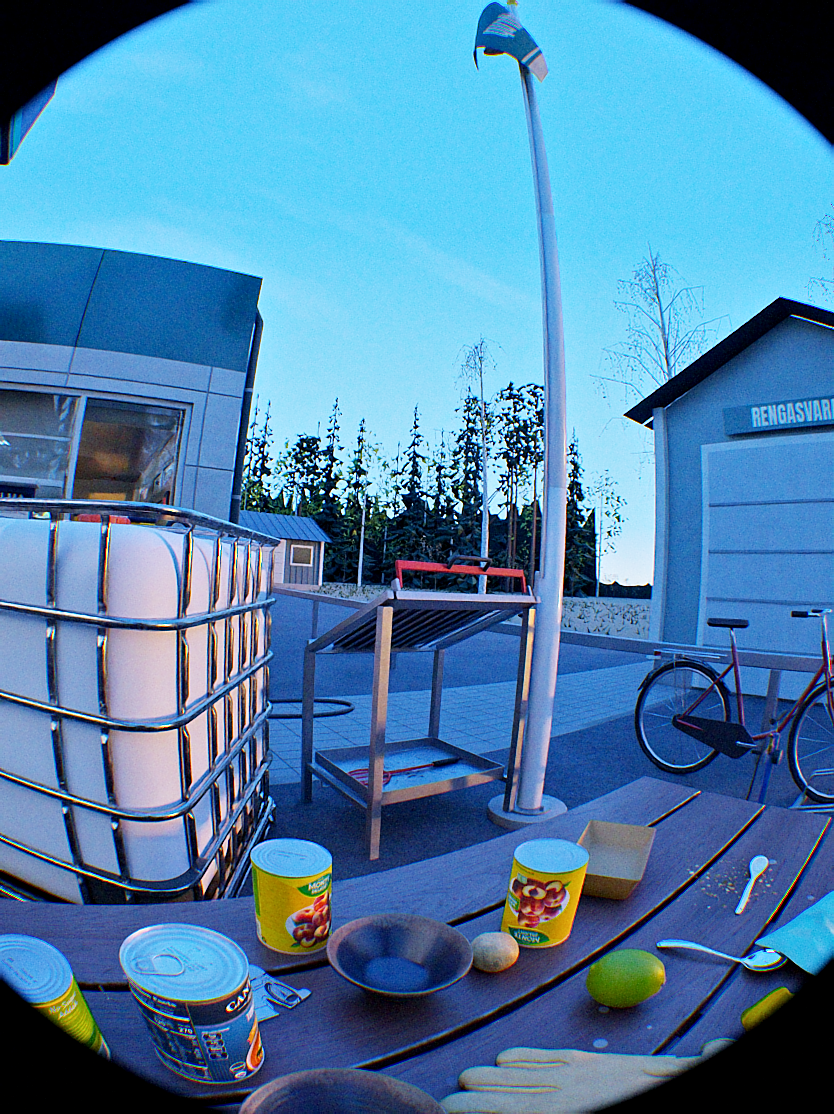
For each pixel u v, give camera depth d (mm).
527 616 2270
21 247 2901
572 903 426
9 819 937
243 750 1618
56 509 949
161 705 1034
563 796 2517
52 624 955
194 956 250
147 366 3687
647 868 562
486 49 2546
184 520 1056
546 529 2314
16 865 931
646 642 3592
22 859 932
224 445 4083
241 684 1624
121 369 3566
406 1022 306
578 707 4582
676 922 422
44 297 3112
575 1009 309
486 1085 221
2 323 2921
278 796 2355
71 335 3295
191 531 1109
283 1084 182
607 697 4996
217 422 4044
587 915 471
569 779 2769
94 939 329
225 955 259
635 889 513
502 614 2396
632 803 794
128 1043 207
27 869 933
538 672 2284
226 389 4075
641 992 283
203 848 1193
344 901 507
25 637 963
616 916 459
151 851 976
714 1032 224
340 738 3419
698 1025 241
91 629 972
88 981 265
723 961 325
